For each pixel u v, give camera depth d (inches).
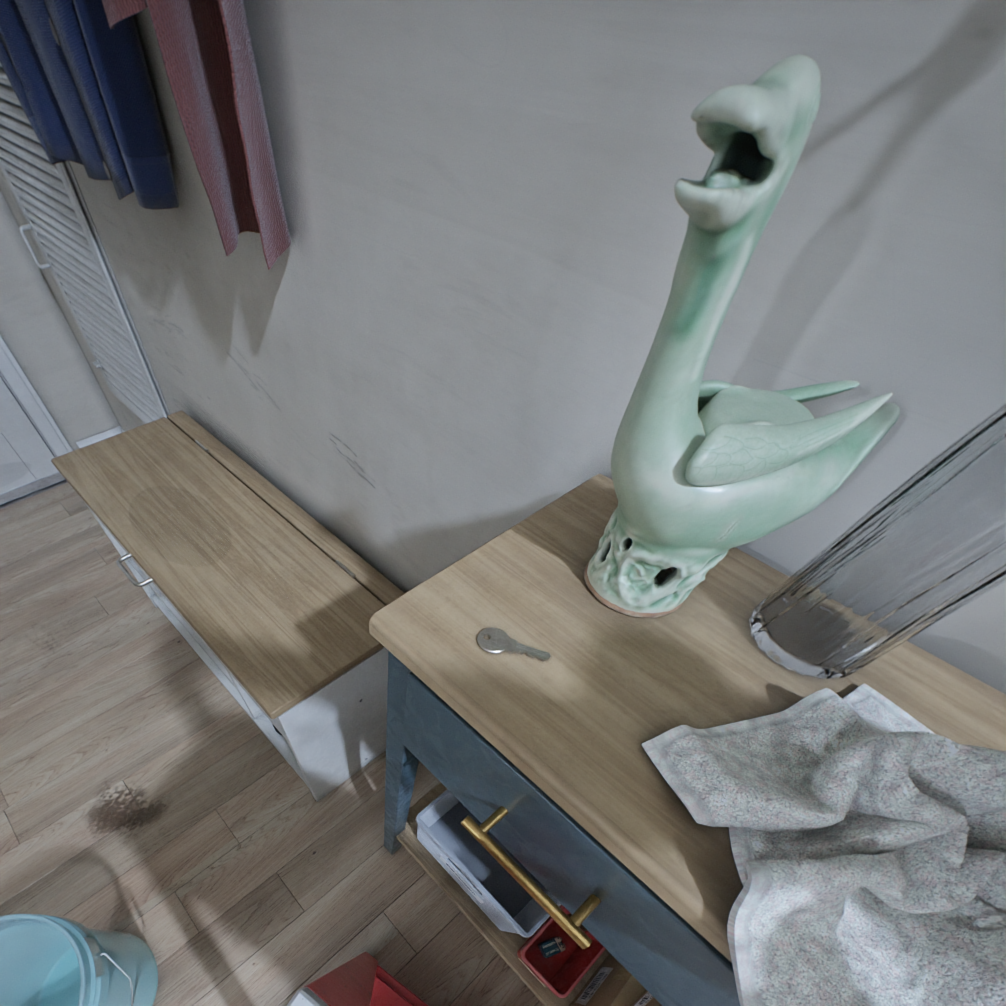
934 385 9.46
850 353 10.07
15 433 59.74
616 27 9.86
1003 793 7.35
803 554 12.90
